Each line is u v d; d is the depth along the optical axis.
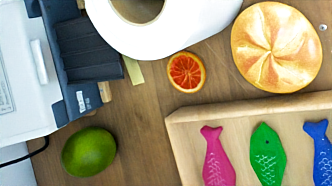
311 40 0.336
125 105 0.499
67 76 0.461
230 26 0.408
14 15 0.419
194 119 0.402
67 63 0.458
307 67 0.338
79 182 0.566
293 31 0.338
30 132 0.420
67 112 0.455
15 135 0.418
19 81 0.419
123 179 0.521
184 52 0.436
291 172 0.393
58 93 0.446
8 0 0.417
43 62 0.424
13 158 0.613
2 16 0.417
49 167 0.596
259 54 0.350
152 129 0.483
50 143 0.586
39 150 0.583
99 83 0.498
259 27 0.352
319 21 0.362
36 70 0.426
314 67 0.340
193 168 0.440
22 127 0.420
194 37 0.327
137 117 0.492
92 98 0.491
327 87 0.368
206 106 0.425
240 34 0.360
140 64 0.476
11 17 0.418
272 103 0.372
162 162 0.483
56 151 0.581
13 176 0.607
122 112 0.503
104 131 0.495
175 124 0.429
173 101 0.460
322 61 0.367
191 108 0.434
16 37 0.419
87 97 0.483
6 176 0.597
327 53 0.363
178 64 0.444
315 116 0.372
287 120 0.386
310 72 0.341
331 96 0.346
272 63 0.344
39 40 0.438
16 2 0.421
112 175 0.530
